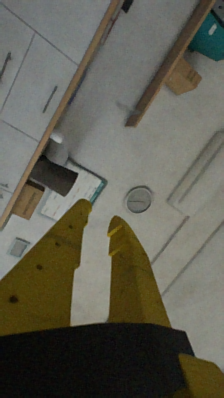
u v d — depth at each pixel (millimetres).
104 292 2430
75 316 2488
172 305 2449
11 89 1076
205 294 2162
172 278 2575
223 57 1439
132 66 1560
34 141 1198
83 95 1569
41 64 1061
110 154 1793
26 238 1945
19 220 1860
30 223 1893
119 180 1907
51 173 1338
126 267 78
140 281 70
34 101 1119
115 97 1620
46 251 54
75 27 1031
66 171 1377
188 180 1951
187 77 1428
